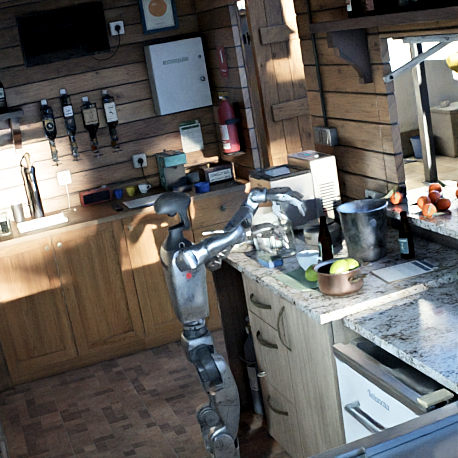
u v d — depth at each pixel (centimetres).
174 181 505.3
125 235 474.3
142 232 478.4
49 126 491.2
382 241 299.9
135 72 515.0
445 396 199.4
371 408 230.8
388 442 170.3
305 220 359.6
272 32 476.7
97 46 494.1
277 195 281.7
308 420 295.5
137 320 486.4
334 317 257.1
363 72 323.5
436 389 209.2
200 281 287.8
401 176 327.4
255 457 350.0
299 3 372.5
